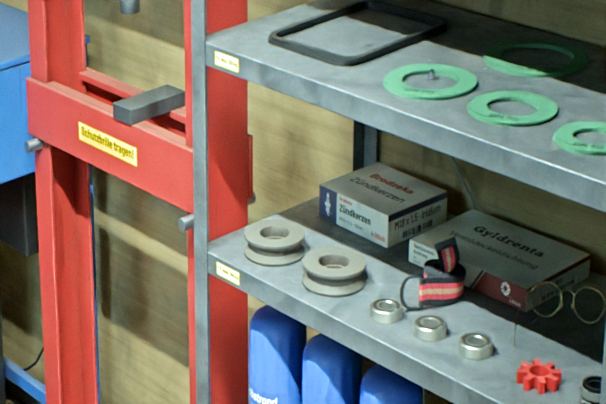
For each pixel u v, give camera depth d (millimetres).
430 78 2307
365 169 2794
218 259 2631
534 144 2056
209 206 2846
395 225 2623
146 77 3454
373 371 2471
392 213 2613
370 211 2642
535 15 2517
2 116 3408
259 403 2689
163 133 2909
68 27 3283
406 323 2380
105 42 3560
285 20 2622
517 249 2504
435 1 2691
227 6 2759
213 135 2811
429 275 2433
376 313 2386
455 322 2374
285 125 3092
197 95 2579
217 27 2756
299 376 2670
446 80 2303
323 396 2549
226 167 2850
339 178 2763
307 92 2355
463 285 2430
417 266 2555
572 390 2174
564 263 2449
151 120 3117
